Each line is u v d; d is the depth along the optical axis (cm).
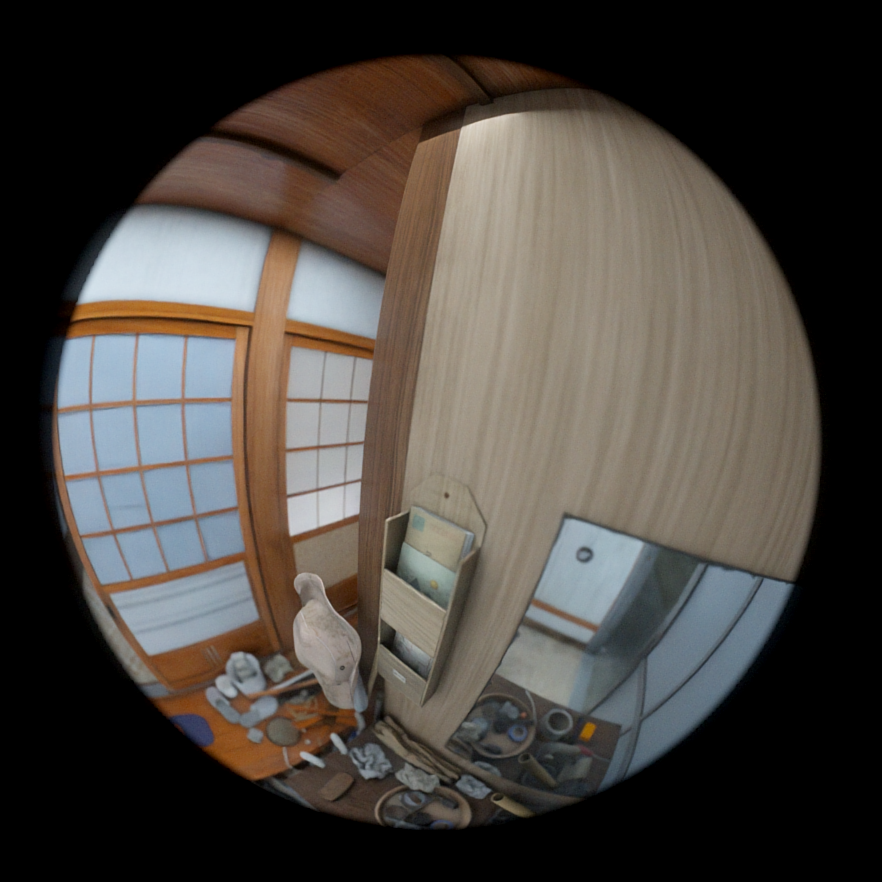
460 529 30.3
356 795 23.8
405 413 35.4
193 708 47.6
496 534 28.3
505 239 24.0
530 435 25.1
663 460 17.6
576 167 17.1
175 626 60.9
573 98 12.1
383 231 73.9
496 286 25.5
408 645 38.1
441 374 31.0
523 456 25.7
